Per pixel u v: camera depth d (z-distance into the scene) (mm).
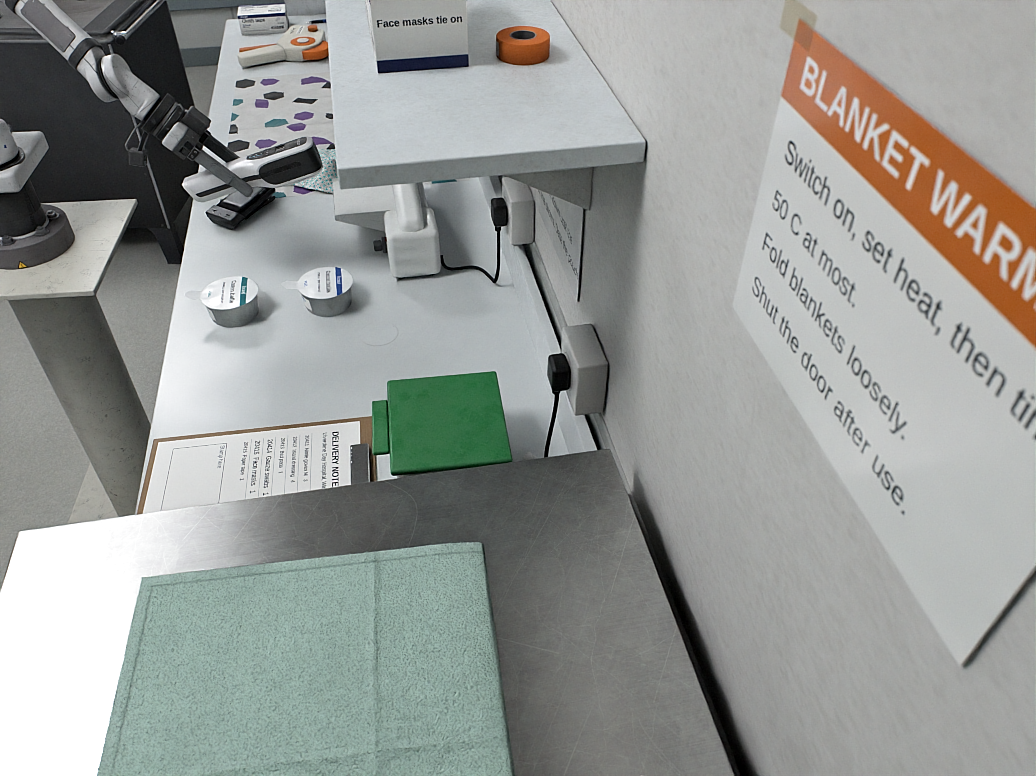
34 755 679
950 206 375
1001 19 337
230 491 1131
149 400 2582
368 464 1156
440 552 815
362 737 680
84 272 1572
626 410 969
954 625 410
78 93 2707
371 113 818
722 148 617
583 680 728
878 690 497
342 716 693
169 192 3042
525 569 814
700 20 627
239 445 1195
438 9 859
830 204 473
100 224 1699
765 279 565
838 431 496
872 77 420
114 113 2751
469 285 1495
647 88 760
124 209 1743
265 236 1614
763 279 568
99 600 787
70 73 2662
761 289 573
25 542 837
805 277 511
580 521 858
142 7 2811
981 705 404
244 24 2395
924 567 429
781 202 529
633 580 804
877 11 416
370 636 748
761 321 579
